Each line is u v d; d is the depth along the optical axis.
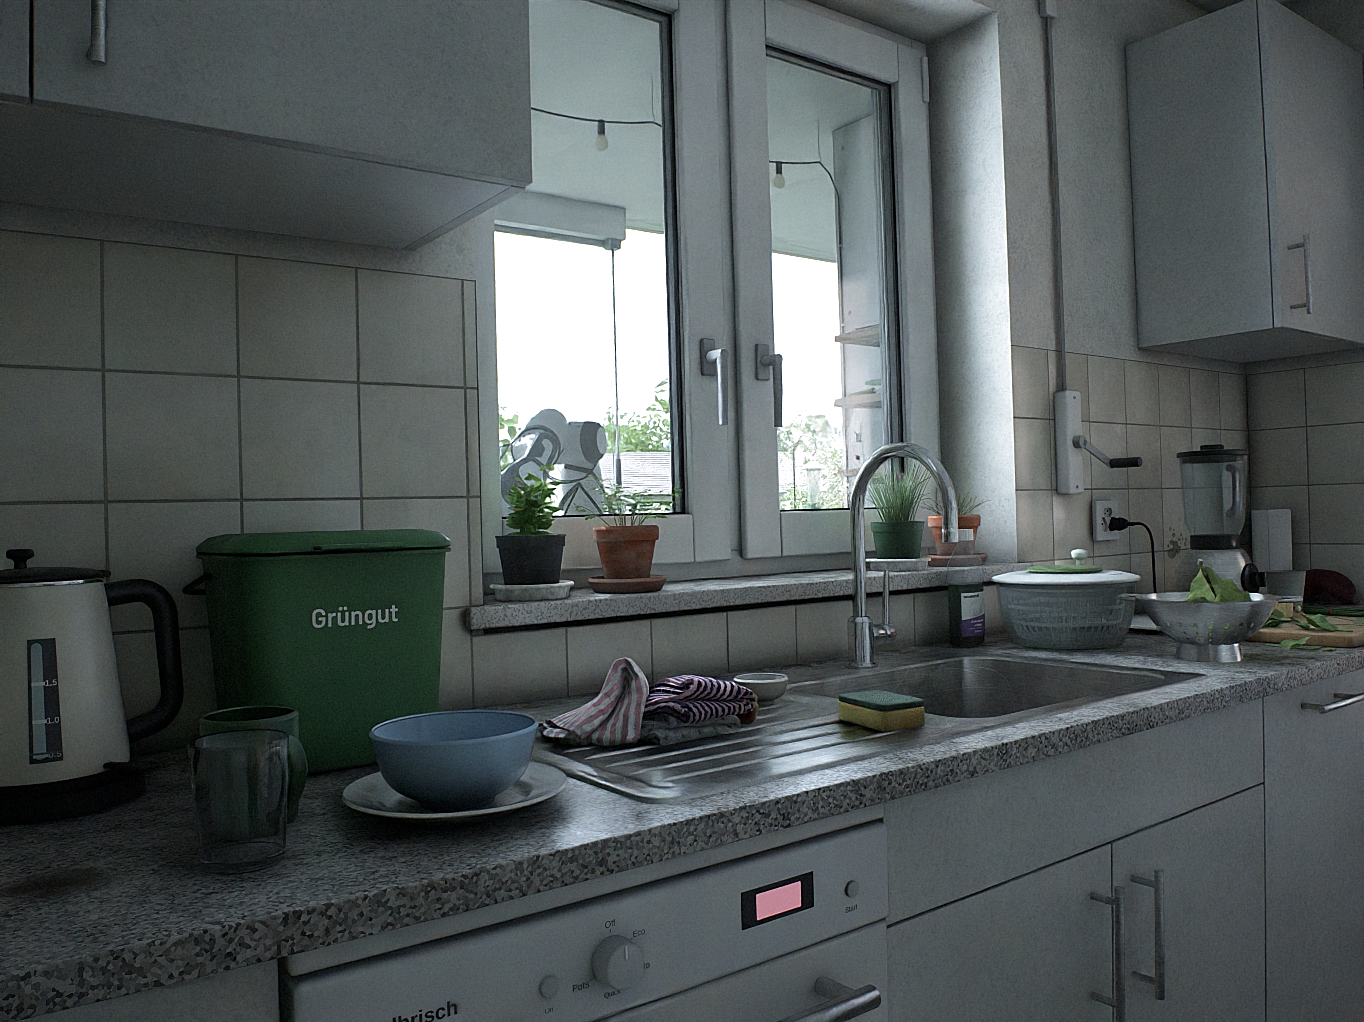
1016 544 2.183
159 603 1.073
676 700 1.218
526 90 1.148
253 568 1.053
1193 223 2.357
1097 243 2.386
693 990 0.932
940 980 1.143
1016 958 1.223
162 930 0.669
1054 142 2.276
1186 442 2.600
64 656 0.957
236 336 1.282
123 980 0.639
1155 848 1.407
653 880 0.911
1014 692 1.763
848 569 2.131
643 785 1.007
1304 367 2.673
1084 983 1.305
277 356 1.310
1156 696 1.394
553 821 0.902
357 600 1.108
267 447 1.301
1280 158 2.227
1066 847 1.285
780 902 0.986
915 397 2.258
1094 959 1.318
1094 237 2.379
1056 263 2.288
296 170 1.077
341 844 0.848
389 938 0.770
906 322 2.254
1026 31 2.247
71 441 1.172
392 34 1.058
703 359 1.910
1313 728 1.702
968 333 2.269
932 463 1.595
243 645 1.066
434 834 0.872
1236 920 1.540
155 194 1.135
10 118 0.905
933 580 1.995
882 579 1.913
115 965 0.636
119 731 1.004
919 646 1.989
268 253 1.305
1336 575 2.534
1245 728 1.562
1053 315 2.277
